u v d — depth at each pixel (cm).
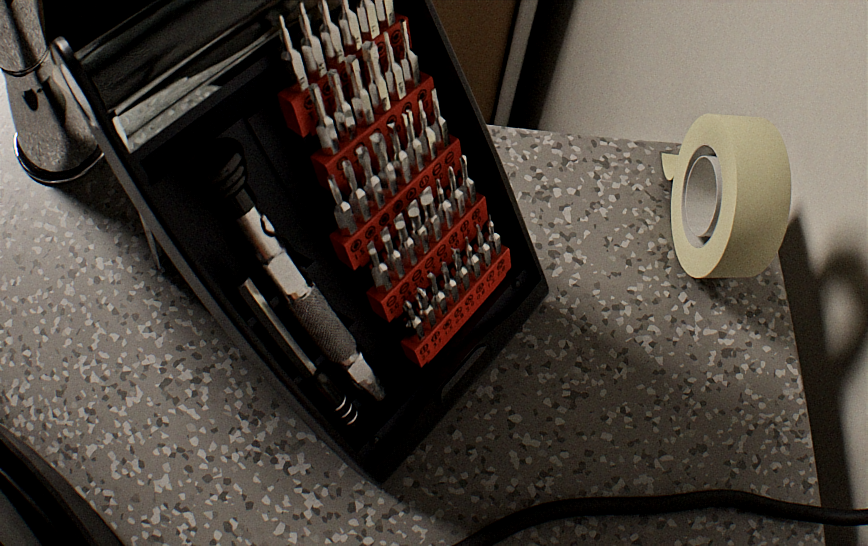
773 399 18.8
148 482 12.9
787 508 15.2
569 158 25.2
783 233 19.1
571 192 24.1
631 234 23.2
